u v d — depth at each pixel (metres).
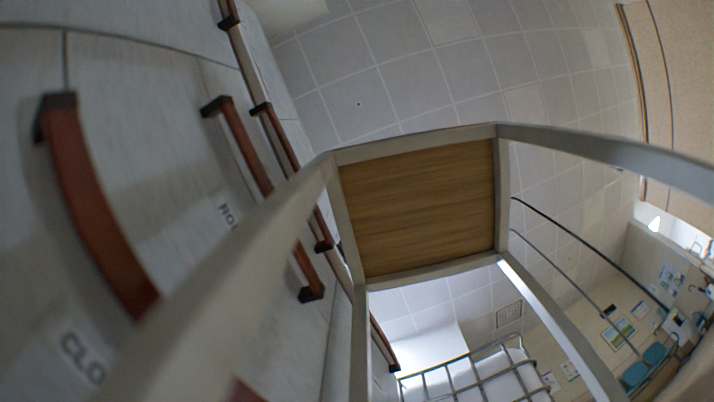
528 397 0.750
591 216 2.560
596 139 0.166
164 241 0.147
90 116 0.088
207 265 0.089
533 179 2.386
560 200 2.475
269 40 1.905
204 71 0.258
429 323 3.105
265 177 0.280
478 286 2.890
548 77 1.967
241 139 0.251
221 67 0.307
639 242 2.347
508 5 1.706
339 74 2.053
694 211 0.382
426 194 0.462
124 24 0.110
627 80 1.796
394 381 0.628
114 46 0.104
